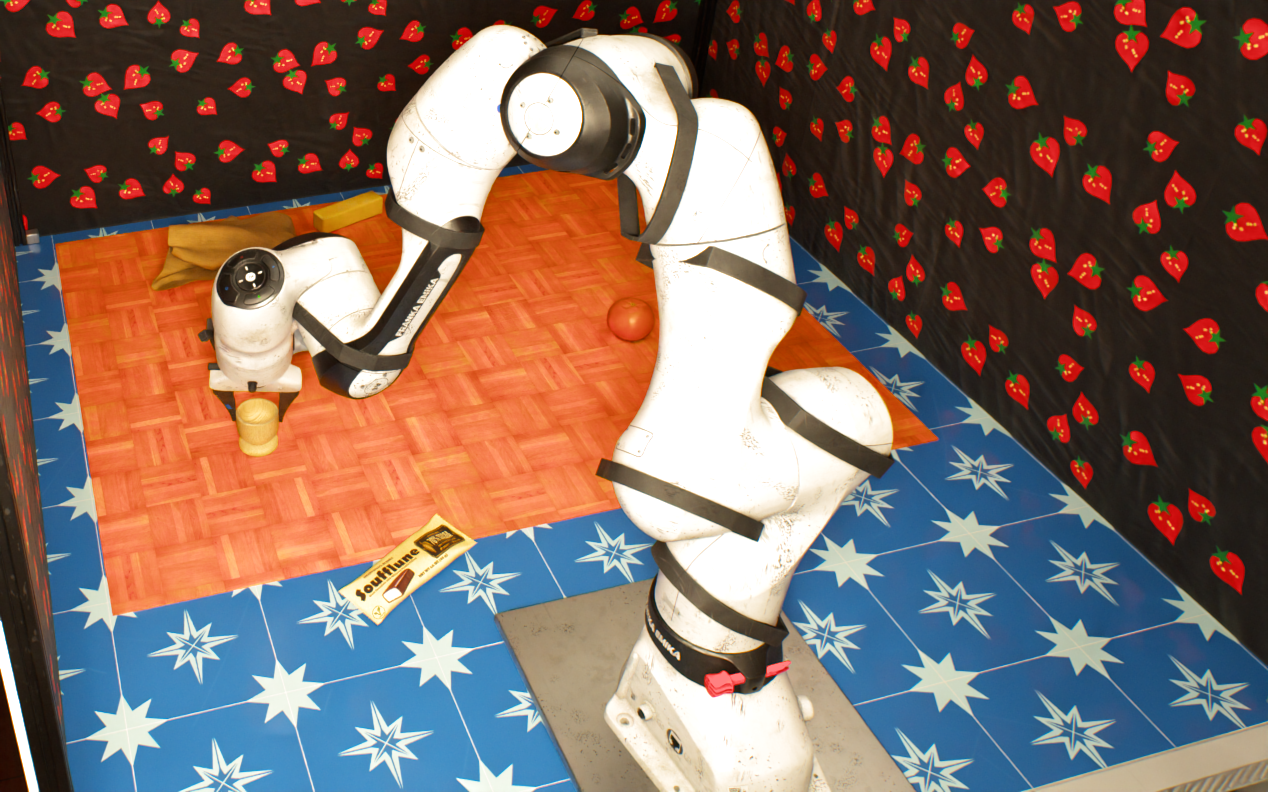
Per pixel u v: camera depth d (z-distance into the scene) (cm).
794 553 104.1
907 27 161.6
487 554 139.1
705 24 206.4
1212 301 124.6
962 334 160.0
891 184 169.1
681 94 98.7
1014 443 152.9
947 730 119.1
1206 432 127.4
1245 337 121.7
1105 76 133.0
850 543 139.5
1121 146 132.3
